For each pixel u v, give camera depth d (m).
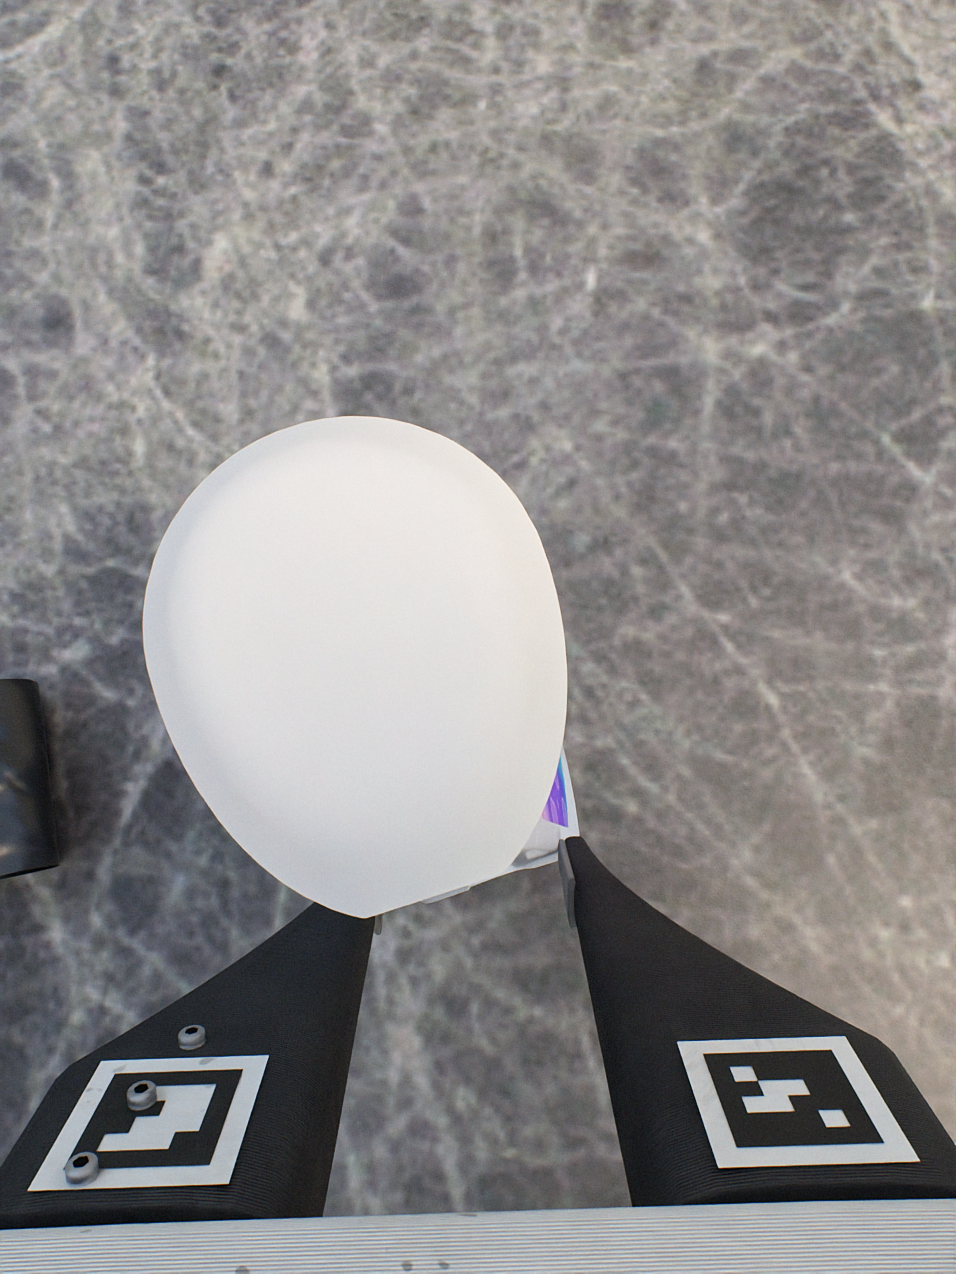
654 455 0.253
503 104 0.273
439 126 0.272
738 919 0.233
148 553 0.255
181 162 0.274
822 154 0.265
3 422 0.264
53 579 0.255
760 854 0.235
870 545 0.247
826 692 0.241
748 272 0.261
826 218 0.262
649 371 0.257
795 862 0.234
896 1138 0.090
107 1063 0.105
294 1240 0.075
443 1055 0.231
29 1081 0.234
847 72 0.269
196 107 0.277
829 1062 0.101
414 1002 0.233
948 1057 0.226
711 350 0.257
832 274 0.259
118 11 0.284
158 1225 0.079
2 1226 0.086
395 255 0.266
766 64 0.271
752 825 0.236
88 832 0.244
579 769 0.241
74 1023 0.236
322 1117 0.104
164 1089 0.101
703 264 0.262
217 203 0.272
